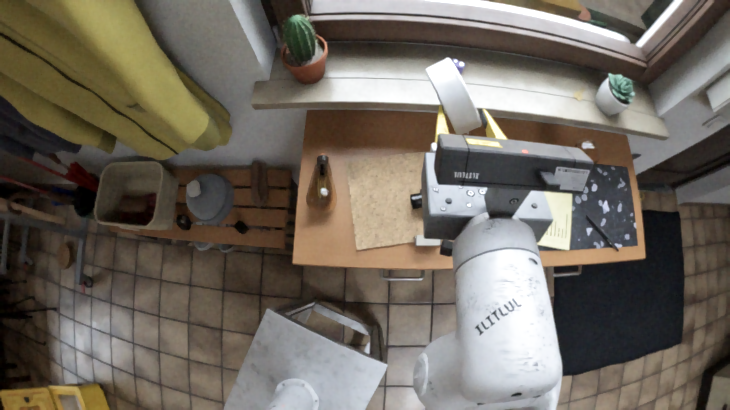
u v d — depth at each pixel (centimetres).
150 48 38.5
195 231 106.3
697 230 141.3
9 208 69.9
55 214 156.5
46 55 28.5
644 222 144.8
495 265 21.1
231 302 142.1
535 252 22.0
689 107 51.2
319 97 61.2
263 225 106.5
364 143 72.5
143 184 111.3
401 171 70.2
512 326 17.7
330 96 61.2
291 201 154.4
